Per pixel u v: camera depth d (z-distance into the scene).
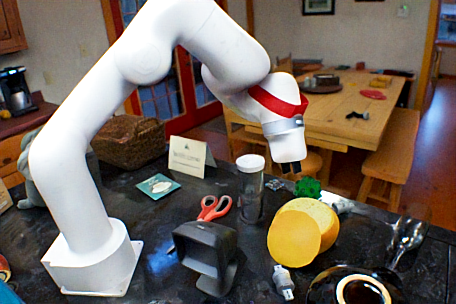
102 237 0.414
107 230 0.426
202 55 0.365
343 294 0.327
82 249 0.399
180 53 3.211
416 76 3.050
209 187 0.699
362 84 2.324
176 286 0.433
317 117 1.599
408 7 2.733
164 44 0.327
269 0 3.814
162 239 0.537
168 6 0.306
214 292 0.412
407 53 3.004
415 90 3.128
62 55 2.131
